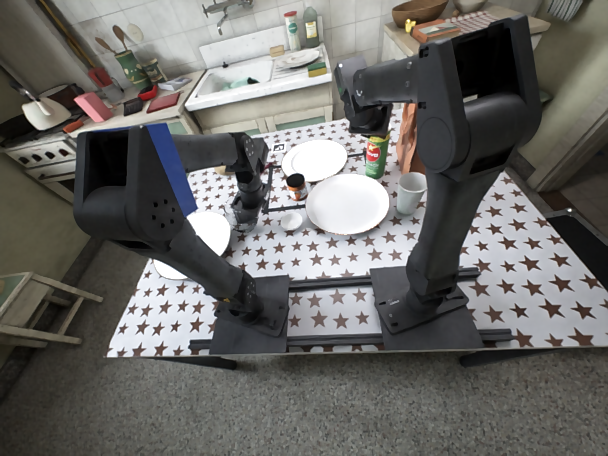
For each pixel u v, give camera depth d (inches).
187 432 40.26
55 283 51.27
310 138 39.43
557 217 42.05
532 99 7.85
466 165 8.65
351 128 22.94
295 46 52.00
